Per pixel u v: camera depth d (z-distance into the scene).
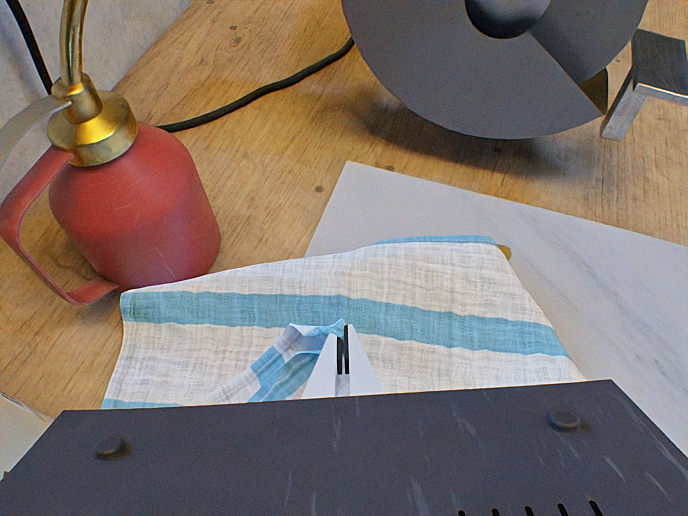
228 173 0.350
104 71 0.390
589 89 0.317
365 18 0.283
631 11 0.246
